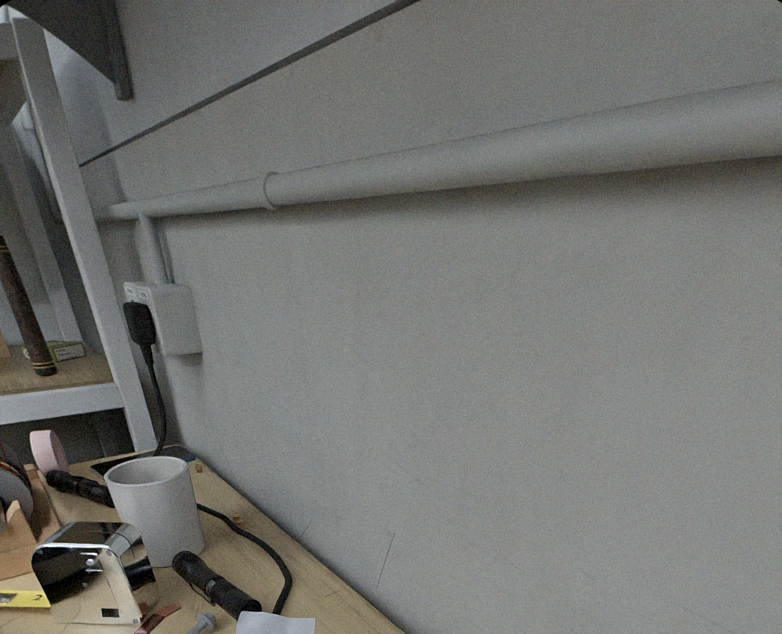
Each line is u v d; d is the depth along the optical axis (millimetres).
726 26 162
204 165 481
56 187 655
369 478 442
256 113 385
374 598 518
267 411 567
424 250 299
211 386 689
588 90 202
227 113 417
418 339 331
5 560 500
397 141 287
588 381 246
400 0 255
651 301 210
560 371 256
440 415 340
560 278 238
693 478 222
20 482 522
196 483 717
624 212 206
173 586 503
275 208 380
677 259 197
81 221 679
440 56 247
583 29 195
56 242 1065
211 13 386
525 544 320
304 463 537
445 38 242
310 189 328
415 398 354
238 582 510
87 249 696
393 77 274
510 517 322
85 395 781
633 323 219
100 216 747
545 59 210
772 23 153
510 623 359
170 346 640
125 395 810
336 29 294
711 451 212
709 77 171
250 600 440
